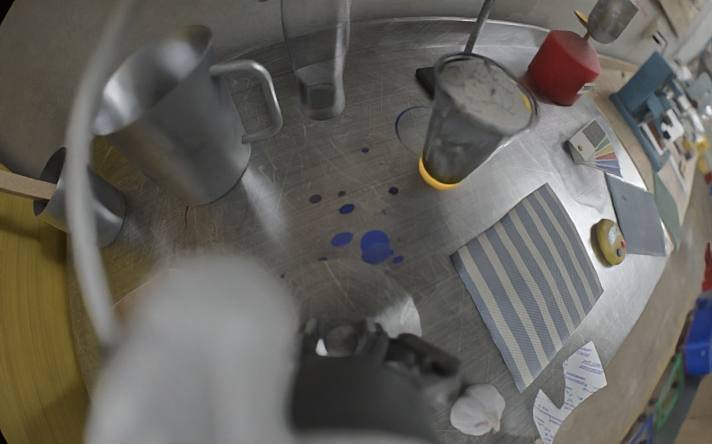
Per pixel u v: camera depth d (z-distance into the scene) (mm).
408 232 262
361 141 292
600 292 264
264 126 285
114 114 144
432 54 371
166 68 175
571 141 332
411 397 77
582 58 285
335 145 286
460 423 179
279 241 243
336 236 251
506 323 239
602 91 553
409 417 62
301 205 258
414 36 343
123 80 138
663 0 236
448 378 124
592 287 264
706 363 687
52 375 96
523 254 266
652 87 386
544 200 296
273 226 247
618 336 248
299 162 274
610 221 286
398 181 280
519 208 284
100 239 191
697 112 693
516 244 269
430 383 120
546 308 247
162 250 222
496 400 179
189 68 191
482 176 296
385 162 286
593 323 251
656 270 296
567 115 375
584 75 304
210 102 165
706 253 1596
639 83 423
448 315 239
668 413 788
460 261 255
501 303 245
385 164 285
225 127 199
